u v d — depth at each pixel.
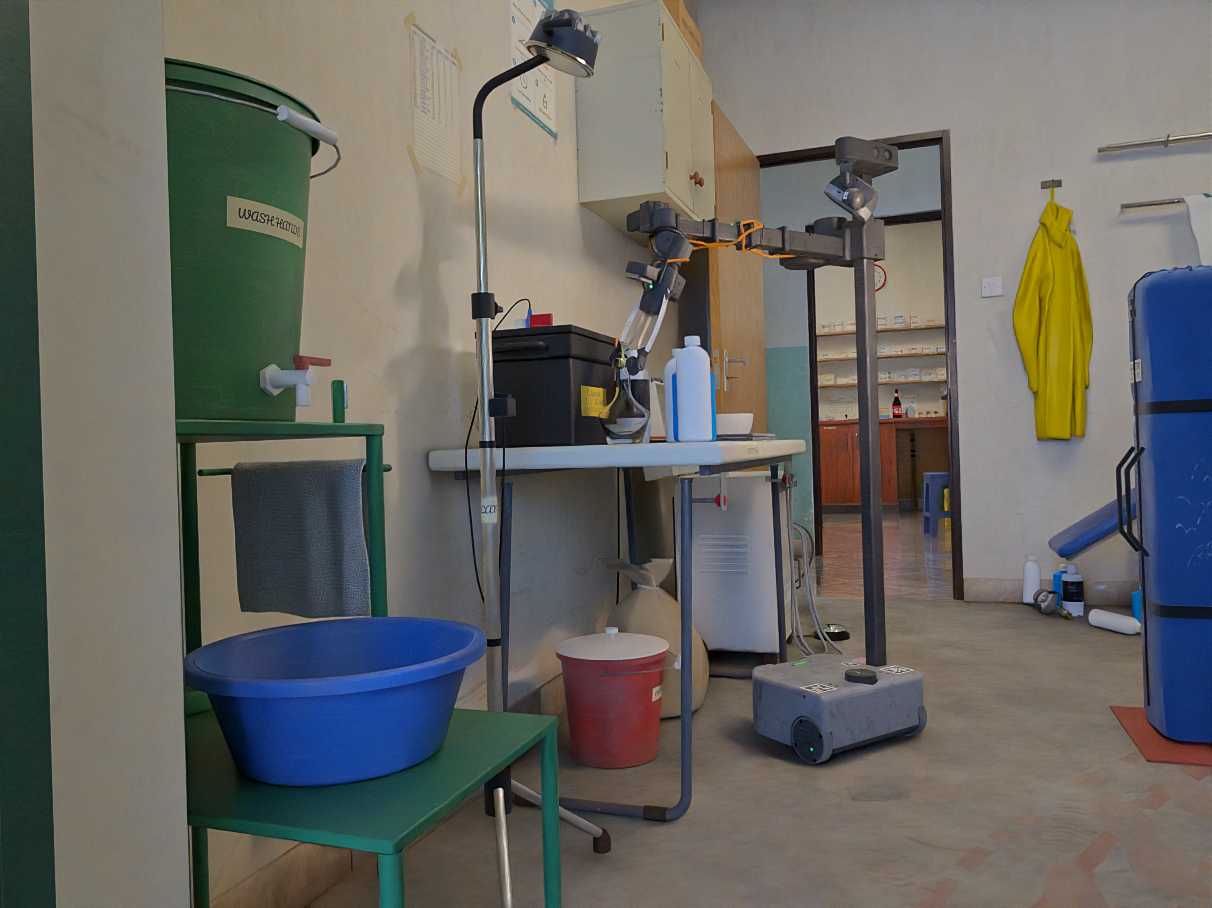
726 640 2.869
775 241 2.071
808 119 4.097
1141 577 2.152
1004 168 3.824
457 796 0.804
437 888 1.472
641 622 2.347
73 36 0.634
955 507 3.903
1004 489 3.836
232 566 1.312
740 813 1.733
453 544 1.926
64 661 0.614
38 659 0.564
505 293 2.203
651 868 1.519
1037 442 3.792
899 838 1.604
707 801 1.796
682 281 1.834
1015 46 3.805
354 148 1.627
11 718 0.546
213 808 0.786
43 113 0.611
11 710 0.546
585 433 1.799
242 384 0.921
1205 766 1.902
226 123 0.891
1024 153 3.797
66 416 0.620
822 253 2.153
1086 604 3.727
